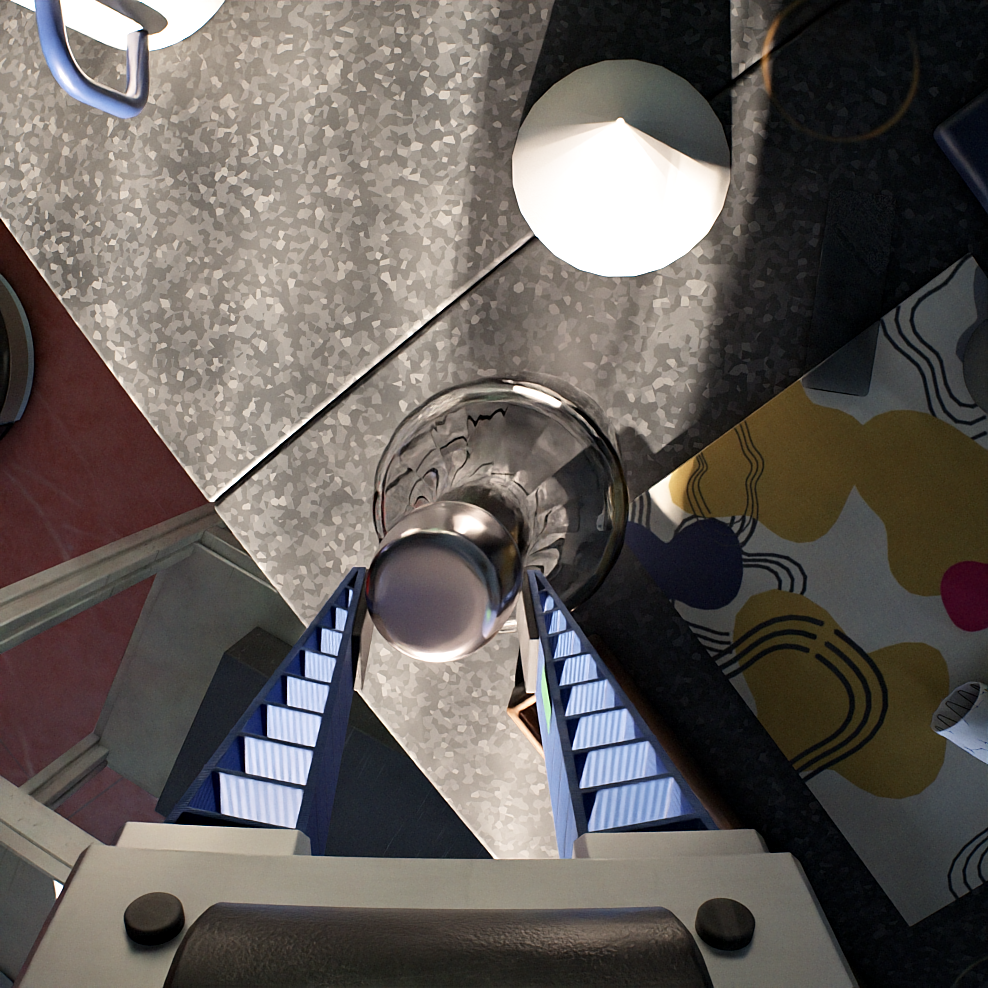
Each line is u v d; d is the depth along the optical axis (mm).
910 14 296
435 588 173
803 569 335
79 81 274
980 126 289
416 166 336
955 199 305
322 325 353
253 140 344
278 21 334
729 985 78
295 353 357
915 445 320
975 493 319
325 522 368
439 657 176
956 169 302
